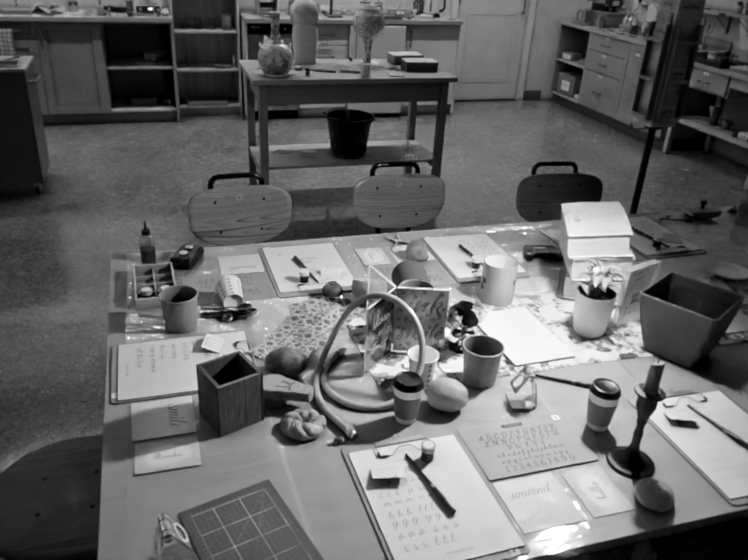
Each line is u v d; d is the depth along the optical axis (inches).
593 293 71.93
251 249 88.97
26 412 104.95
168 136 236.80
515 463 55.51
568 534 49.32
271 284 80.76
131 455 54.42
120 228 166.89
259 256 87.08
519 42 300.81
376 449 55.65
